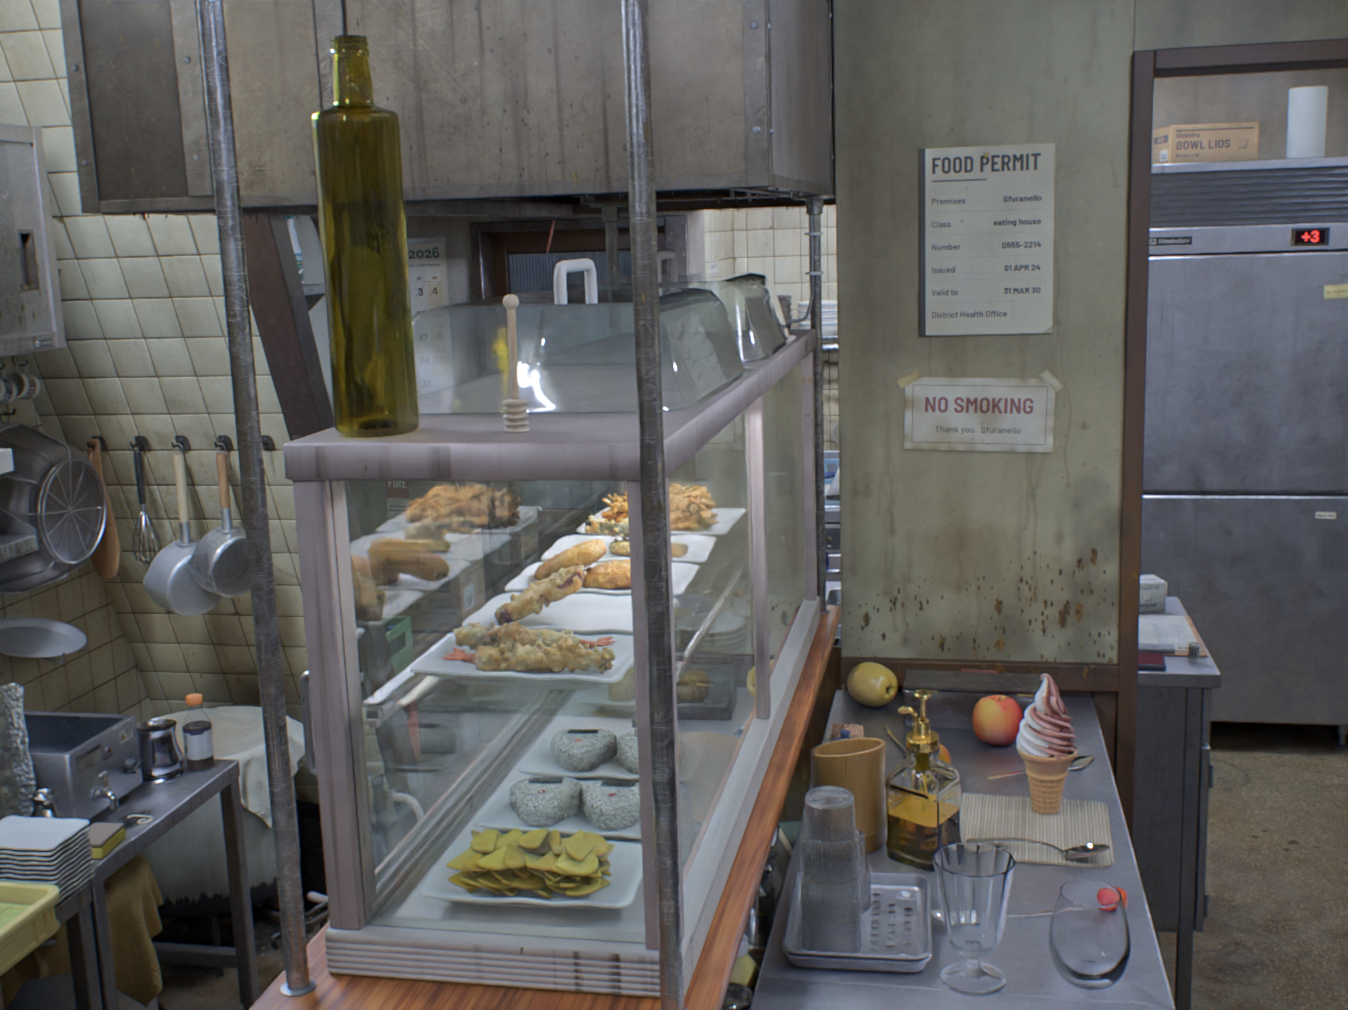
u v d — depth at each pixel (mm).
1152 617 3248
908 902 1693
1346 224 4332
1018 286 2306
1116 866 1783
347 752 1193
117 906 2933
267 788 3487
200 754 3115
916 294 2343
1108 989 1501
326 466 1140
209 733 3125
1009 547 2391
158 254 3167
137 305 3249
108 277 3221
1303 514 4515
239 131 1687
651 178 1019
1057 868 1783
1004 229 2294
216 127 1070
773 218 5327
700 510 1298
